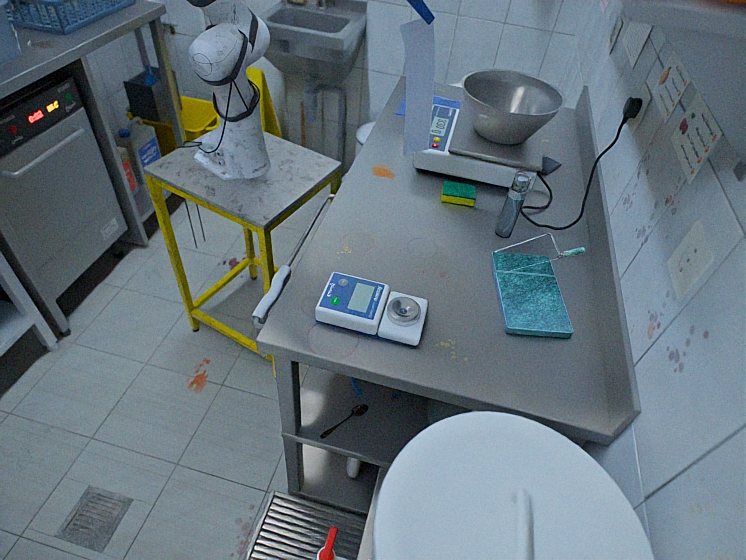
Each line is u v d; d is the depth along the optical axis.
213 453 1.541
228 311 1.957
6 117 1.386
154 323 1.882
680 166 0.762
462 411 1.165
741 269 0.549
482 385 0.797
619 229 0.958
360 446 1.079
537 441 0.640
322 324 0.859
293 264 2.184
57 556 1.305
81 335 1.814
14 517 1.362
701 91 0.544
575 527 0.571
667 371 0.653
